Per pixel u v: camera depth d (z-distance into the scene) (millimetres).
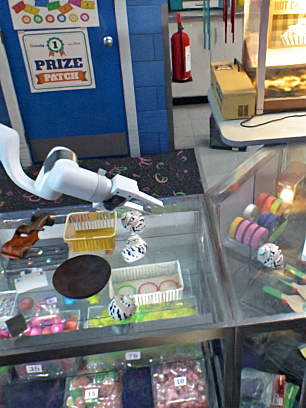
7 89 3475
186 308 1767
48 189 1256
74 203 3432
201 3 4284
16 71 3435
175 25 4243
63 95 3582
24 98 3550
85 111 3676
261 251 1576
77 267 1575
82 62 3469
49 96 3570
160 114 3780
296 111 2456
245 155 3950
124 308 1397
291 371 2008
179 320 1430
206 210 1848
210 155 3953
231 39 4386
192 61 4443
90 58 3462
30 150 3783
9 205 3417
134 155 3924
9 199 3475
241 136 2248
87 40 3391
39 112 3625
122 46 3431
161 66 3572
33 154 3804
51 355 1356
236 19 4294
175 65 3760
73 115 3679
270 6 2138
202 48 4391
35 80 3488
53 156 1247
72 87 3558
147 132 3848
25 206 3406
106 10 3302
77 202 3441
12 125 3629
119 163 3861
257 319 1430
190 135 4228
